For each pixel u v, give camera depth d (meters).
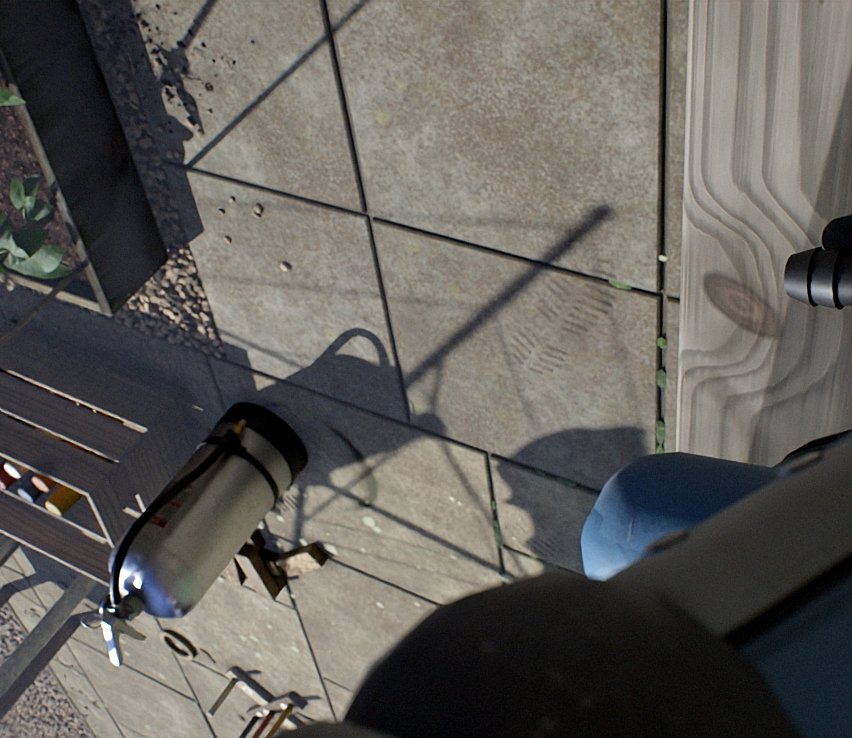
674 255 1.488
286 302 2.003
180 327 2.255
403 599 2.522
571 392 1.773
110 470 2.252
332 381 2.093
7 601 4.104
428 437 2.054
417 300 1.816
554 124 1.447
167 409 2.350
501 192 1.570
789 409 0.341
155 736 4.287
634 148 1.408
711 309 0.331
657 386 1.669
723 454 0.369
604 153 1.437
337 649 2.890
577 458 1.875
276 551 2.709
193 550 2.089
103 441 2.302
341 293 1.906
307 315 1.997
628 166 1.431
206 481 2.154
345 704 3.111
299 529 2.554
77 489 2.230
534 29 1.370
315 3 1.517
